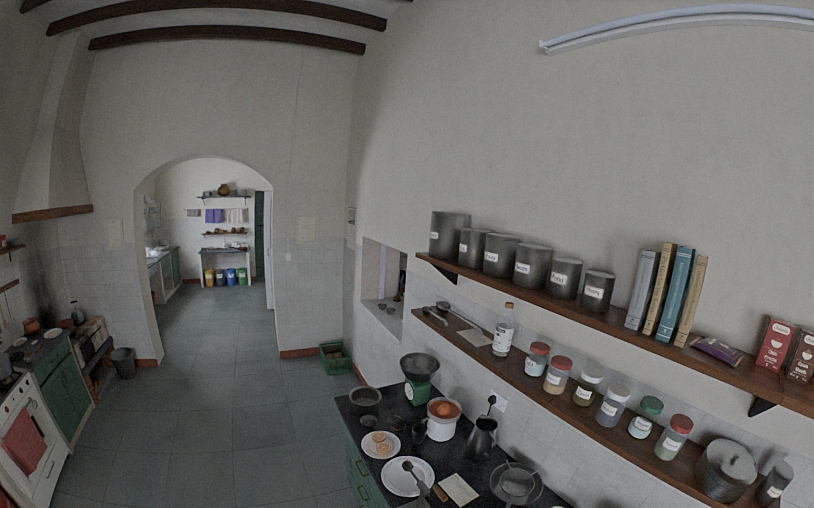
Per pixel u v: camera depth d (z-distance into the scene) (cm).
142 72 163.1
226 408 207.0
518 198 104.4
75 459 71.6
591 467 69.8
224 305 437.8
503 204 111.7
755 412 24.4
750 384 23.4
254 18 181.9
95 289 181.7
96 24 84.2
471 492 85.9
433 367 147.6
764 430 21.7
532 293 80.3
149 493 91.8
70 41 71.1
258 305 460.9
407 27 174.7
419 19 158.9
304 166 282.1
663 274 46.9
